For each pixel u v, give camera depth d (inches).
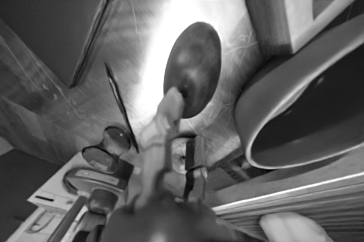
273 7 2.57
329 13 2.35
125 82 5.18
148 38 3.98
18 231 42.39
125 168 24.42
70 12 3.39
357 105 3.29
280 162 4.46
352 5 3.05
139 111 6.26
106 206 18.25
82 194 21.58
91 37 4.01
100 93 5.72
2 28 4.22
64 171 41.62
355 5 3.04
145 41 4.05
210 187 67.56
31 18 3.58
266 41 3.37
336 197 5.86
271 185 6.35
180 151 6.97
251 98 3.90
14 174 53.31
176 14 3.50
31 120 41.33
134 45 4.17
